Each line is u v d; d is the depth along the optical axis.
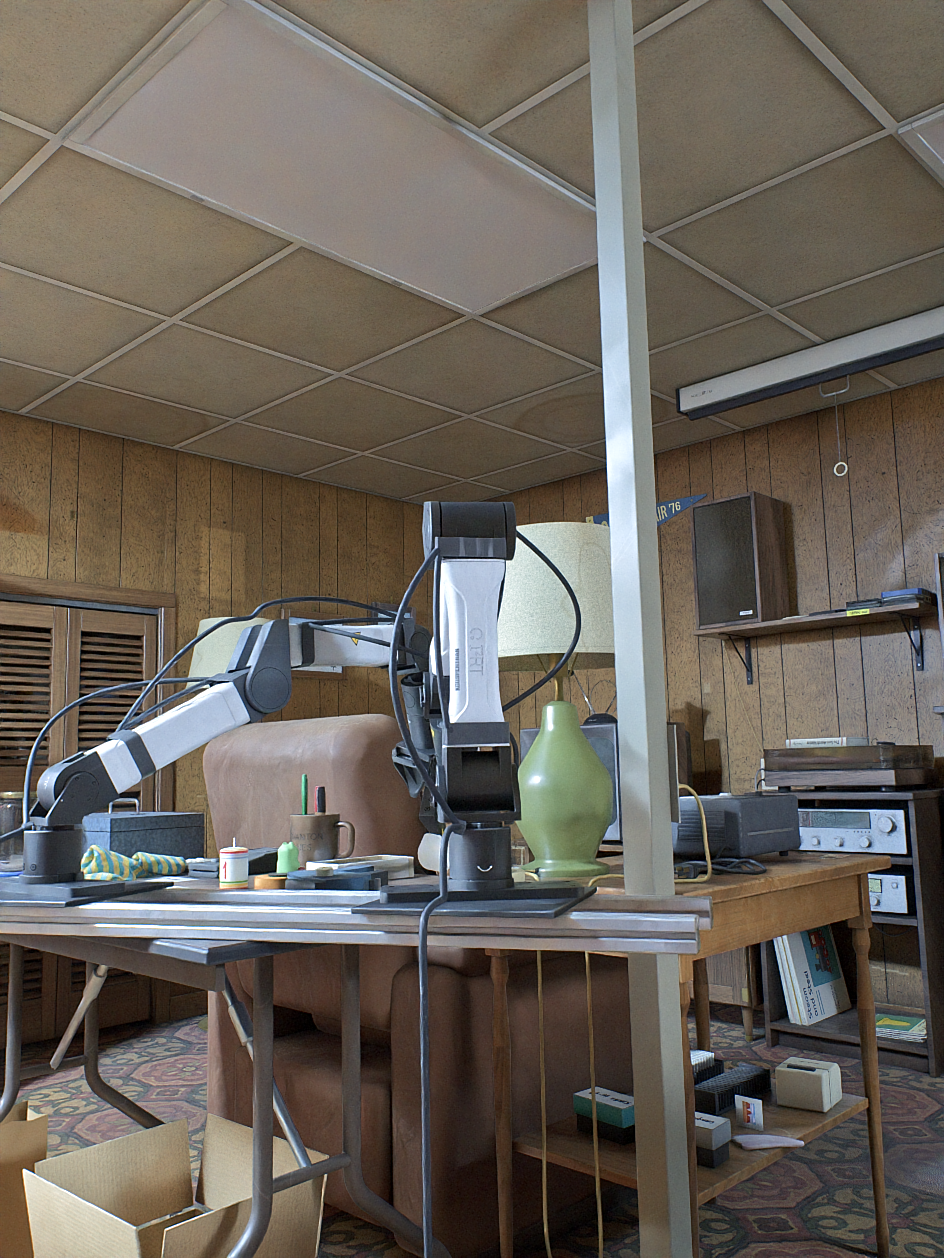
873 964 3.554
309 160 2.201
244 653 1.394
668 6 1.793
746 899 1.683
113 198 2.347
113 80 1.947
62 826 1.188
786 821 2.018
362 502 4.838
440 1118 1.802
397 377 3.454
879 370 3.489
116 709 3.872
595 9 1.652
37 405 3.634
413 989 1.866
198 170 2.228
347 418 3.843
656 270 2.749
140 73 1.911
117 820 1.864
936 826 3.162
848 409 3.780
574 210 2.423
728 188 2.365
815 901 1.849
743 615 3.748
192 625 4.120
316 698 4.519
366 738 1.926
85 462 3.871
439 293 2.829
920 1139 2.483
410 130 2.106
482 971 1.888
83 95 1.990
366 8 1.781
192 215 2.426
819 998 3.362
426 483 4.738
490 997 1.898
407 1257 1.941
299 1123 2.028
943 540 3.506
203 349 3.191
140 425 3.866
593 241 2.568
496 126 2.113
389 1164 1.877
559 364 3.375
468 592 1.069
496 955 1.765
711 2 1.786
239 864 1.476
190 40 1.829
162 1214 1.586
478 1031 1.867
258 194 2.325
